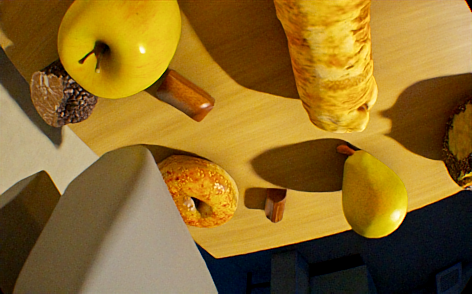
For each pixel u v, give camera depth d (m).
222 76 0.240
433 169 0.290
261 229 0.385
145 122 0.278
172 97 0.235
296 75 0.193
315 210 0.350
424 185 0.308
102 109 0.271
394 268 2.105
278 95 0.248
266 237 0.398
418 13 0.183
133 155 0.085
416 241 1.811
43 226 0.090
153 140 0.293
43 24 0.211
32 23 0.210
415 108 0.241
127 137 0.293
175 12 0.181
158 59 0.171
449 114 0.239
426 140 0.264
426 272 2.214
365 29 0.155
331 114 0.197
